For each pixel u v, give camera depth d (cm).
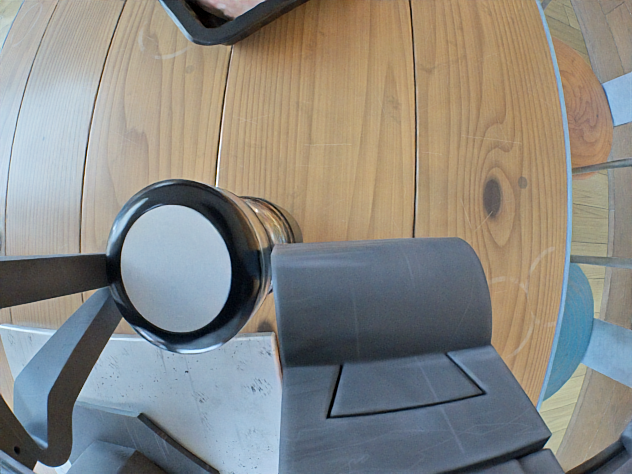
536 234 23.5
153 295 7.6
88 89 23.2
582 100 51.6
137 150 23.4
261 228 9.0
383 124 23.2
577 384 130.8
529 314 23.7
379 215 23.5
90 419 22.0
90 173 23.5
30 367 5.5
